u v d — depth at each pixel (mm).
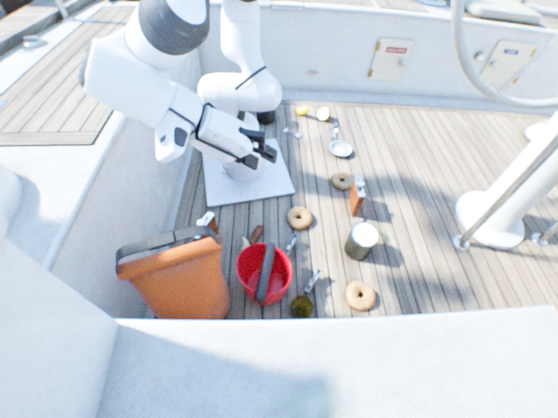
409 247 954
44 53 843
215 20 1269
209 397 313
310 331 367
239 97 833
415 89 1576
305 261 905
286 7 1228
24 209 462
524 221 1049
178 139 443
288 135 1298
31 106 655
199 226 544
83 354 278
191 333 357
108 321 331
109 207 604
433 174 1187
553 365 344
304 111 1355
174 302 582
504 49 1380
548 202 1121
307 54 1412
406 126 1395
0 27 2787
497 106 1592
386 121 1411
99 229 564
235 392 318
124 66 386
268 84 827
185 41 387
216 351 345
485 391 325
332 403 315
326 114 1351
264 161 1111
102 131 611
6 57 825
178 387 317
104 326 321
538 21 1299
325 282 863
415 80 1532
